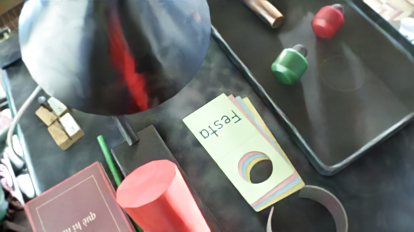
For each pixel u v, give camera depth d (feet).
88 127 1.256
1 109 5.143
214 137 1.159
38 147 1.235
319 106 1.185
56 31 0.549
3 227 1.889
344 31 1.346
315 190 0.958
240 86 1.274
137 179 0.548
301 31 1.368
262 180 1.084
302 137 1.069
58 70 0.598
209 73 1.320
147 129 1.183
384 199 1.003
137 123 1.241
